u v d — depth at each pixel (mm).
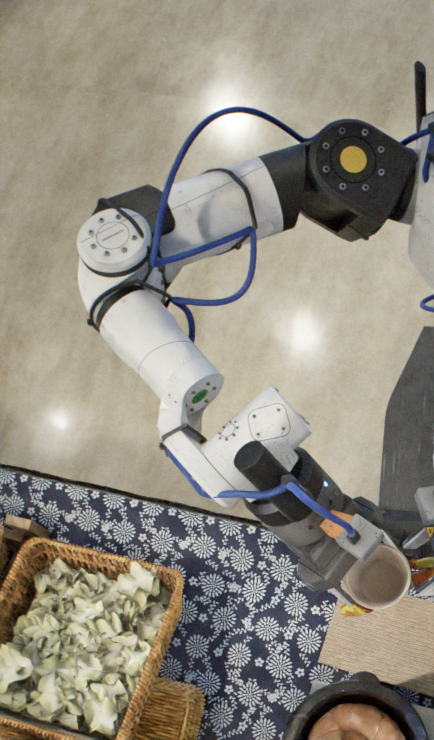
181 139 2496
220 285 2403
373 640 1375
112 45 2568
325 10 2594
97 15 2594
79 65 2554
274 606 1386
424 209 975
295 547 1003
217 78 2540
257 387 2346
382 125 2508
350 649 1372
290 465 906
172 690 1317
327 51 2561
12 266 2414
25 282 2404
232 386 2346
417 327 2383
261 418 874
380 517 1047
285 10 2594
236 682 1364
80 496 1417
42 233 2435
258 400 883
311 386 2348
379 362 2363
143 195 906
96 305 894
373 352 2368
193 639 1375
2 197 2459
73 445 2313
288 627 1380
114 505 1414
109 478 2296
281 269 2413
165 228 910
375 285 2406
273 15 2590
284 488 860
